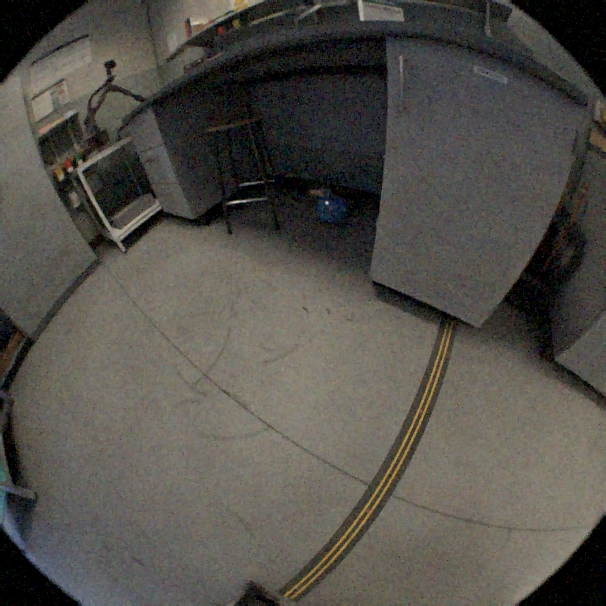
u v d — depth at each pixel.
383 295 0.880
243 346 0.802
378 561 0.316
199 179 1.152
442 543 0.303
